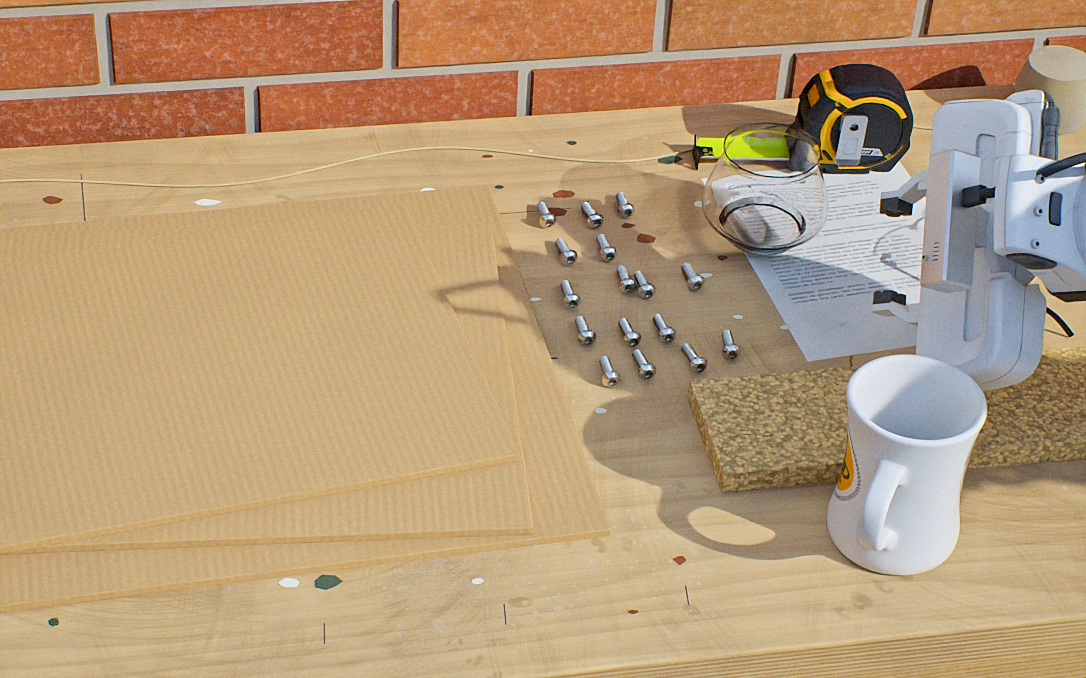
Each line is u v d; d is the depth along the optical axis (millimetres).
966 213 1495
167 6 1795
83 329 1625
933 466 1442
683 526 1529
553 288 1724
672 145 1882
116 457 1523
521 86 1906
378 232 1733
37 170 1808
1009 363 1511
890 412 1511
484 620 1453
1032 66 1899
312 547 1486
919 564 1494
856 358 1678
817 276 1752
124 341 1617
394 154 1851
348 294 1672
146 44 1809
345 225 1737
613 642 1444
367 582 1474
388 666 1418
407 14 1836
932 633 1467
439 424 1565
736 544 1519
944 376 1488
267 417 1562
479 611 1459
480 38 1863
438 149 1860
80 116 1838
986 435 1590
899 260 1774
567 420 1597
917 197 1607
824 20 1917
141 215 1769
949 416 1496
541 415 1599
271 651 1423
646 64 1913
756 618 1467
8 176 1800
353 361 1613
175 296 1660
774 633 1457
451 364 1616
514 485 1532
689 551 1511
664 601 1474
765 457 1561
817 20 1916
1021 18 1955
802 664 1461
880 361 1486
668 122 1908
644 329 1691
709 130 1902
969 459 1582
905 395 1504
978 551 1526
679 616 1464
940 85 1983
